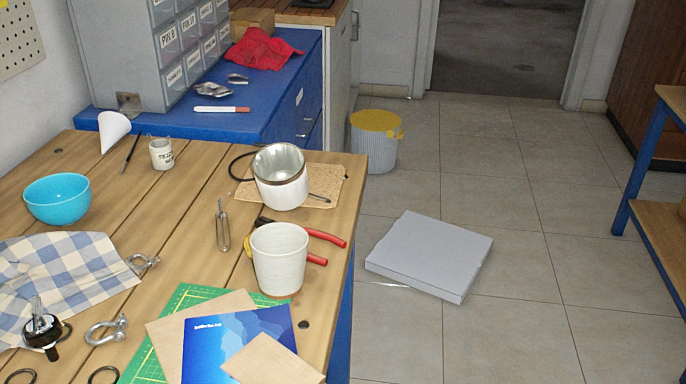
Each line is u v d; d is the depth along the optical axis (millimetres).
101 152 1165
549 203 2566
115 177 1080
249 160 1149
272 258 744
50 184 961
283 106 1434
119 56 1244
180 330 737
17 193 1025
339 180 1081
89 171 1104
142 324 755
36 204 880
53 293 797
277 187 935
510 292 2047
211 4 1519
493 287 2068
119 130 1184
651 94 2761
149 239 915
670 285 1845
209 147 1193
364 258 2197
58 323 672
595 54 3280
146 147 1188
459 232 2276
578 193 2645
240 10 1826
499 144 3065
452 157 2927
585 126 3287
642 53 2918
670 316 1959
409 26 3346
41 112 1194
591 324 1917
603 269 2170
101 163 1125
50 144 1191
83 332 740
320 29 1981
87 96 1358
